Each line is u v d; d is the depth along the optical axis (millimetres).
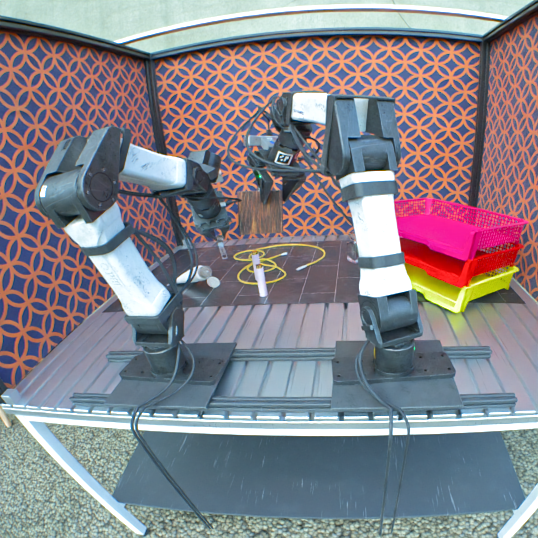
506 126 916
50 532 942
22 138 516
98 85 701
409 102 1054
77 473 732
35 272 649
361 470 1010
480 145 1132
